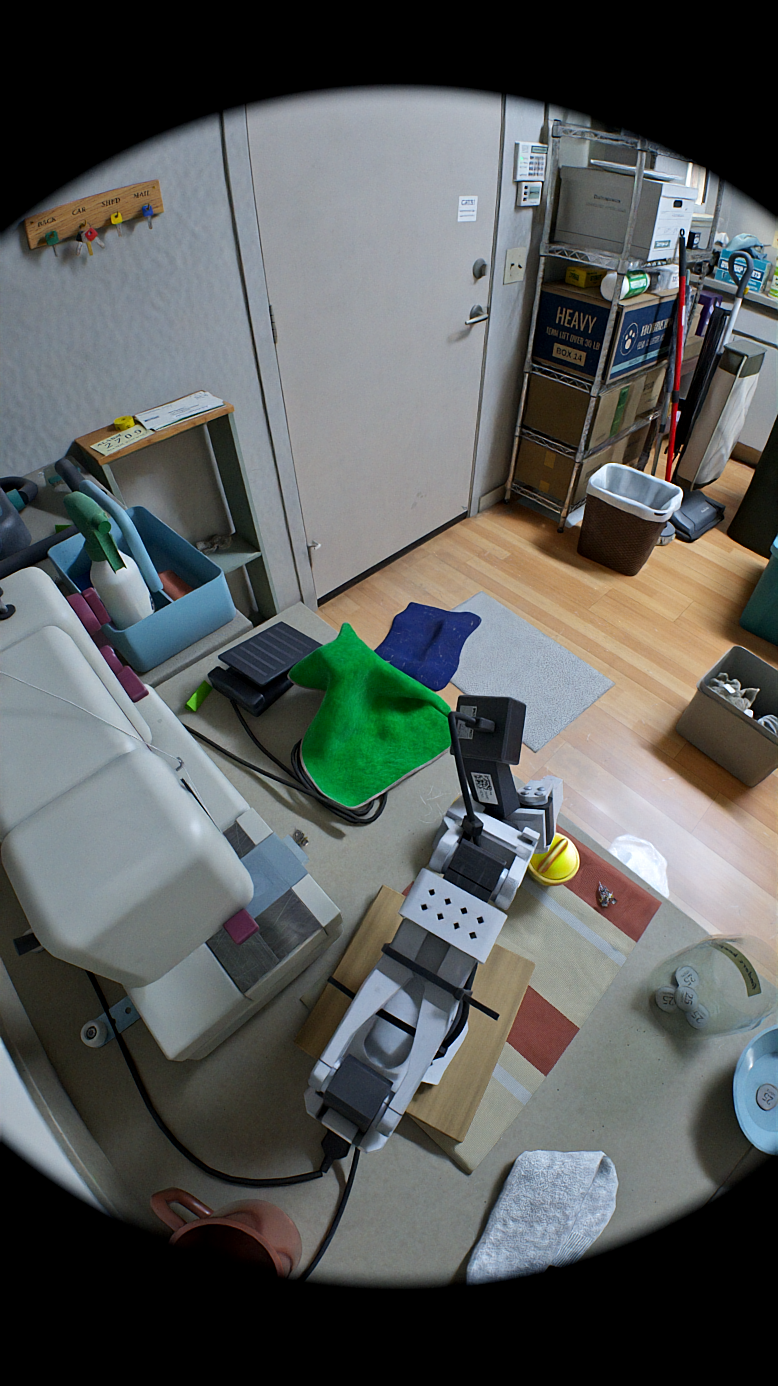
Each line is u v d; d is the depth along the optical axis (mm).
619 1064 414
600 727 1734
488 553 2320
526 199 1545
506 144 1367
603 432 2114
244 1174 365
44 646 350
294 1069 417
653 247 1541
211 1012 376
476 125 1270
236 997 383
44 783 283
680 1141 371
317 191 1147
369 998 274
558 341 1915
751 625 1977
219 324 1205
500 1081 408
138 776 284
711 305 2315
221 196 1014
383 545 2169
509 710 330
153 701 562
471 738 341
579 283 1796
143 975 299
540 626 2031
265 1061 420
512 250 1675
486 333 1850
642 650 1949
